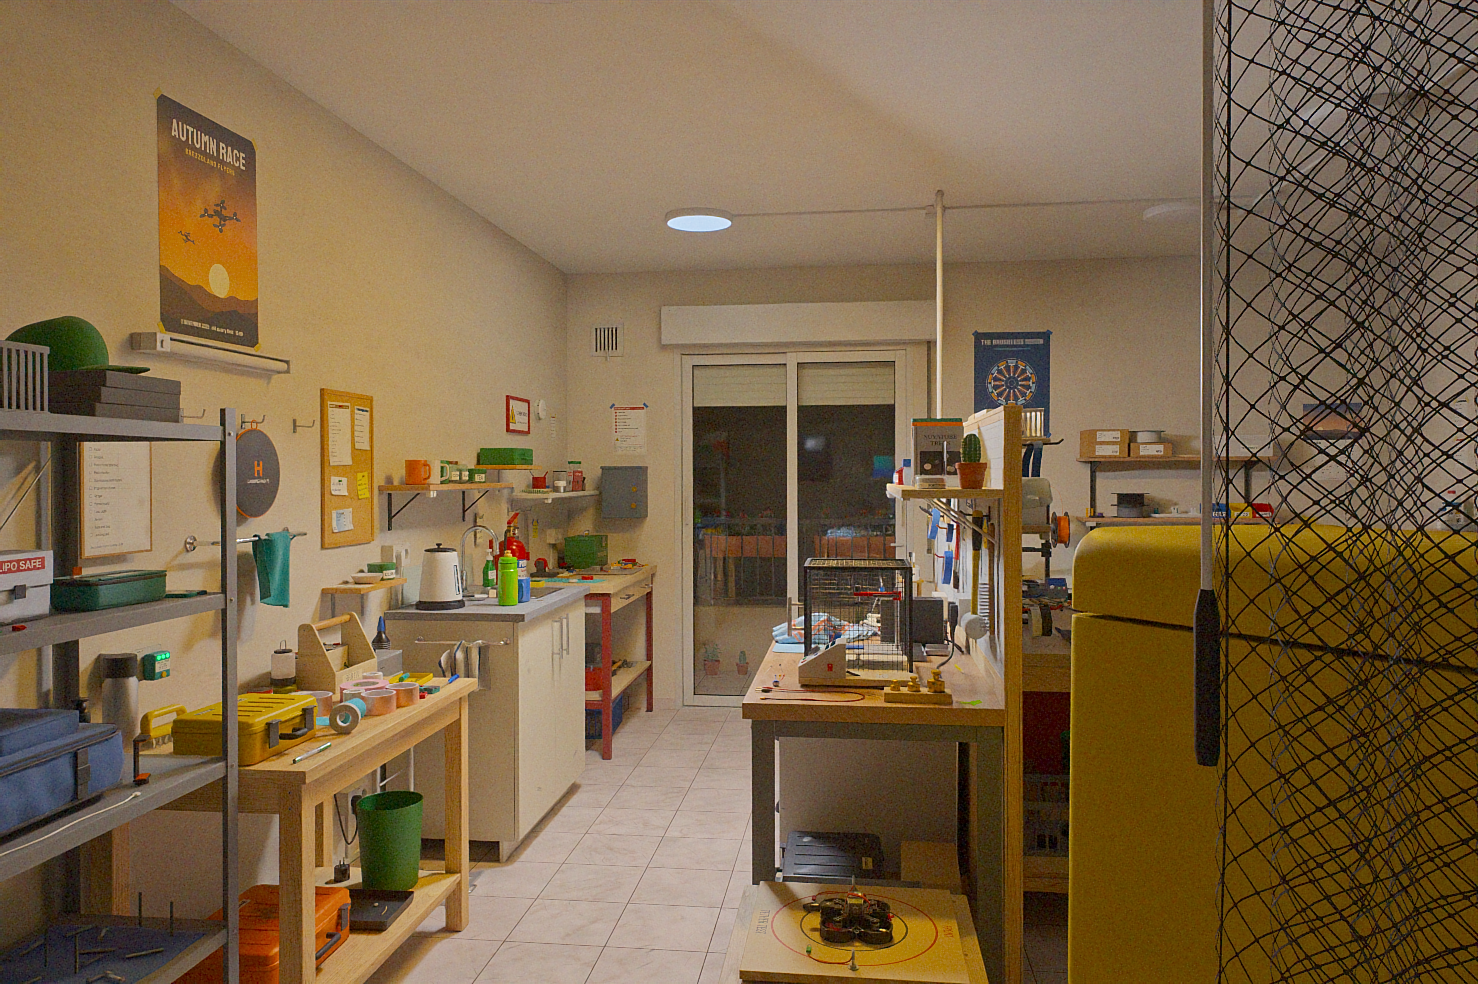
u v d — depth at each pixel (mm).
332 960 2575
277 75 3089
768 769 2397
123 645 2438
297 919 2237
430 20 2717
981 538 2562
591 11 2665
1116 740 1569
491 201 4510
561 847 3835
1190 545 1485
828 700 2409
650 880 3521
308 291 3257
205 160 2747
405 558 3860
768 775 2397
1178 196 4477
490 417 4862
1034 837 3197
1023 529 3046
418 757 3714
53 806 1758
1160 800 1501
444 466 3977
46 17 2217
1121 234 5184
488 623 3677
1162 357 5717
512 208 4630
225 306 2830
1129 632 1551
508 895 3402
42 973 1961
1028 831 3405
